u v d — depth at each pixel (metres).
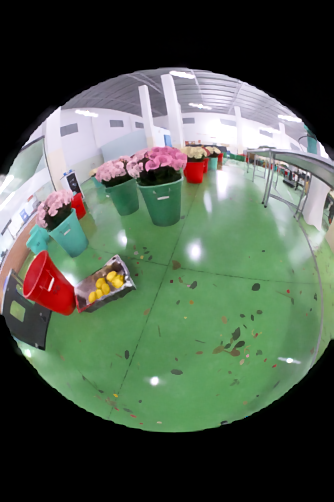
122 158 0.908
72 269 0.844
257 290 0.579
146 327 0.532
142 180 0.784
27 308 0.267
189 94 3.302
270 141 7.060
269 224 0.979
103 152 6.558
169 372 0.351
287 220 1.017
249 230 0.939
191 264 0.777
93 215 1.526
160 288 0.686
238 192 1.542
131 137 5.493
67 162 4.278
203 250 0.844
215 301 0.593
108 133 6.206
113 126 6.140
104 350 0.419
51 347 0.294
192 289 0.659
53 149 0.936
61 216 0.652
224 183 1.841
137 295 0.665
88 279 0.658
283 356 0.226
